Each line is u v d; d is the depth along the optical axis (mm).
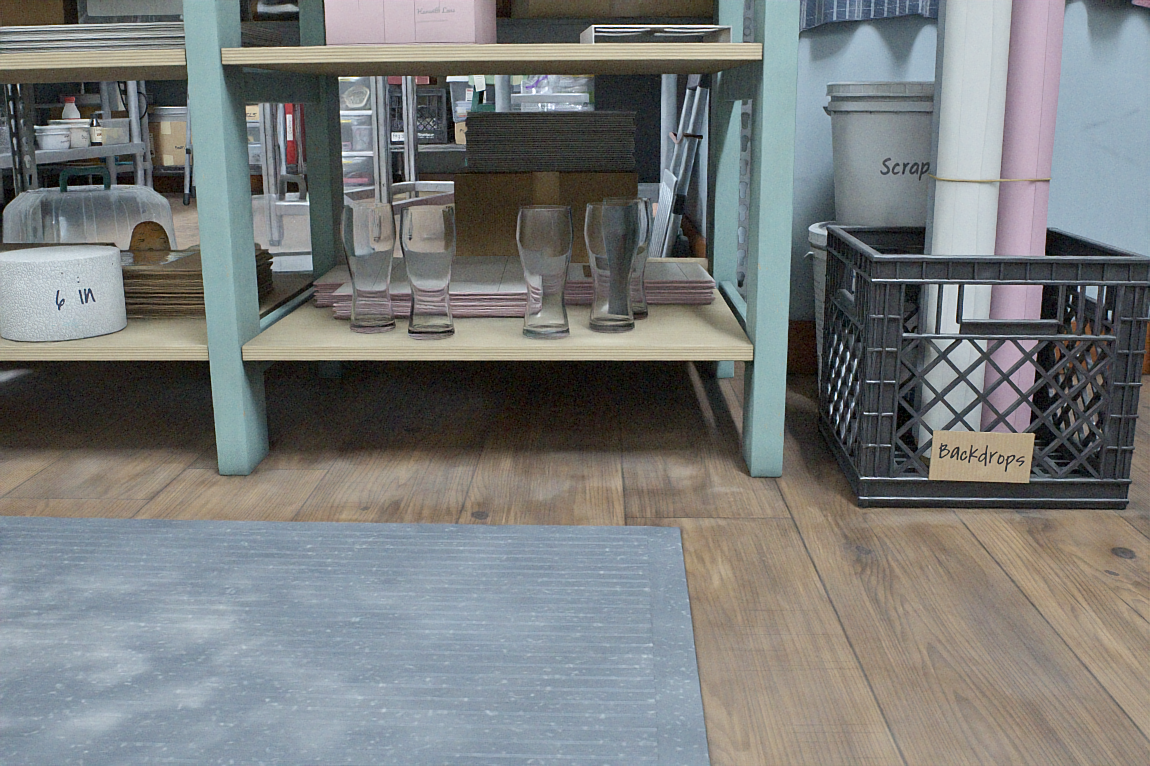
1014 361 1294
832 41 1712
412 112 4378
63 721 784
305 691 829
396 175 5811
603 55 1215
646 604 975
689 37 1804
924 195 1475
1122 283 1143
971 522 1173
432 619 948
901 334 1170
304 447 1446
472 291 1454
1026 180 1238
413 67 1396
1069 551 1093
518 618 952
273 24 1811
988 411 1317
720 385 1756
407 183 4385
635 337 1337
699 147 3091
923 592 1005
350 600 984
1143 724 781
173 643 903
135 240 1691
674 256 2398
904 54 1714
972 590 1008
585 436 1490
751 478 1319
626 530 1149
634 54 1214
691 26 1248
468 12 1236
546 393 1713
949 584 1021
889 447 1201
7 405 1655
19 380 1809
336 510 1220
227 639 913
